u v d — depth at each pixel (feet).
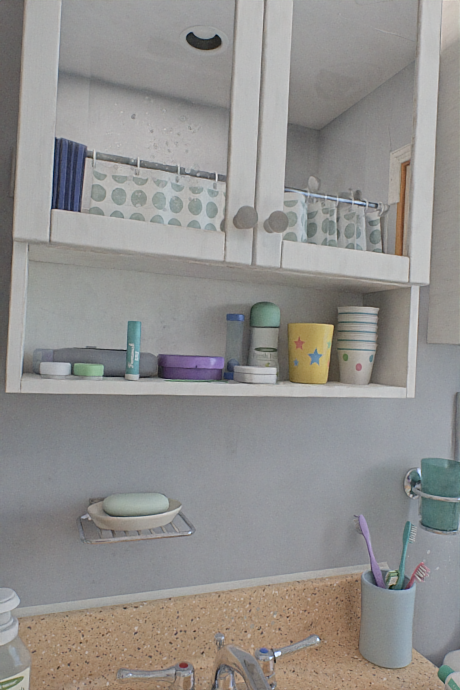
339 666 2.300
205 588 2.339
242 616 2.335
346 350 2.324
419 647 2.794
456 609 2.885
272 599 2.388
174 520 2.293
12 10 2.035
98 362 1.960
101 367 1.841
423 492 2.538
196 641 2.257
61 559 2.122
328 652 2.404
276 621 2.397
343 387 2.158
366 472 2.659
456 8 2.705
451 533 2.506
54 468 2.109
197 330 2.299
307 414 2.531
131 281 2.191
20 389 1.708
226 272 2.110
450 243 2.665
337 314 2.560
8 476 2.047
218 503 2.368
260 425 2.440
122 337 2.180
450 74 2.723
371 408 2.666
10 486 2.050
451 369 2.855
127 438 2.215
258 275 2.152
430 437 2.807
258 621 2.364
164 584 2.280
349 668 2.289
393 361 2.369
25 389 1.713
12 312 1.696
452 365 2.858
